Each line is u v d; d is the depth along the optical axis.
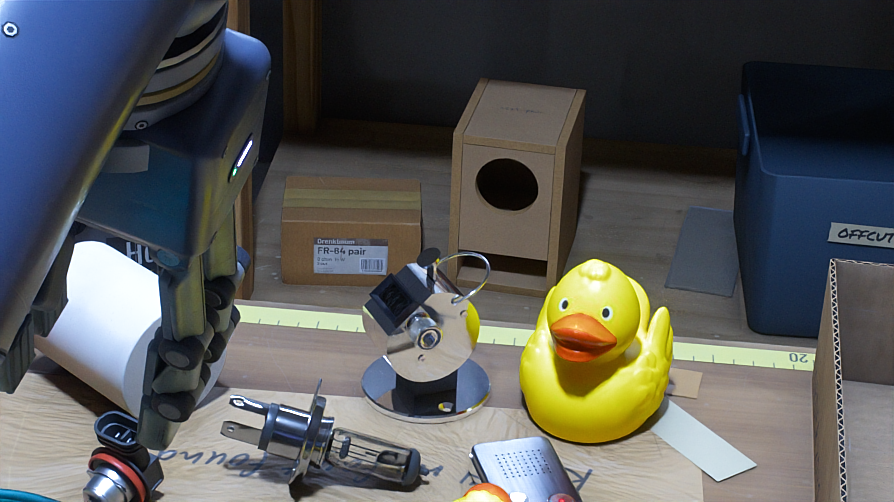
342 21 2.716
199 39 0.553
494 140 2.233
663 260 2.416
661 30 2.673
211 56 0.557
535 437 0.850
